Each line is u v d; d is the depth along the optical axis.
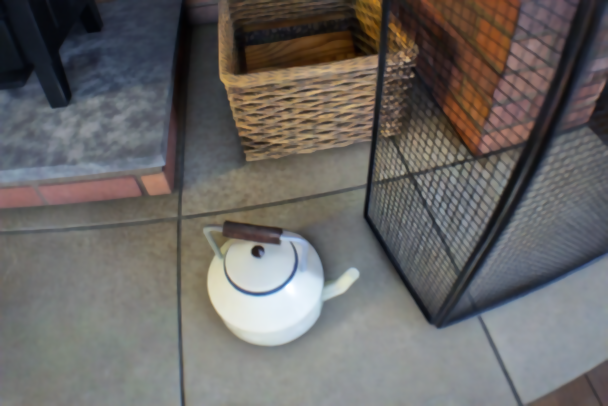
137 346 0.483
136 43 0.953
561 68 0.230
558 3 0.594
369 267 0.599
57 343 0.468
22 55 0.641
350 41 1.026
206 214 0.697
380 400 0.422
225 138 0.860
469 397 0.410
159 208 0.703
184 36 1.194
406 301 0.544
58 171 0.623
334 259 0.615
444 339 0.487
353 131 0.808
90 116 0.728
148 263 0.605
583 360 0.420
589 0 0.202
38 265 0.580
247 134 0.750
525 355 0.447
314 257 0.535
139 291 0.561
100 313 0.521
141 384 0.435
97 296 0.546
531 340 0.464
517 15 0.593
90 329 0.496
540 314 0.495
